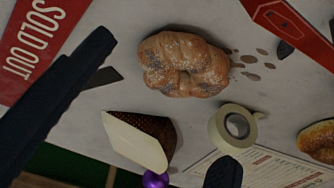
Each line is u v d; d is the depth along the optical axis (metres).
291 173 0.592
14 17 0.370
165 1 0.338
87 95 0.481
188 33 0.355
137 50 0.398
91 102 0.493
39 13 0.362
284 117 0.468
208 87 0.387
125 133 0.520
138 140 0.514
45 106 0.127
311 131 0.464
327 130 0.449
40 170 1.266
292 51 0.355
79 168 1.302
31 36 0.392
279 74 0.401
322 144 0.460
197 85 0.388
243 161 0.574
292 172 0.589
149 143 0.501
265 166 0.581
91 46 0.162
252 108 0.460
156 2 0.341
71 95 0.139
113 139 0.563
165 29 0.368
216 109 0.471
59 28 0.377
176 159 0.602
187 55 0.354
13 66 0.440
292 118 0.467
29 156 0.114
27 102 0.123
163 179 0.609
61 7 0.352
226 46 0.377
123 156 0.617
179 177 0.660
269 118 0.473
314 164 0.560
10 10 0.369
